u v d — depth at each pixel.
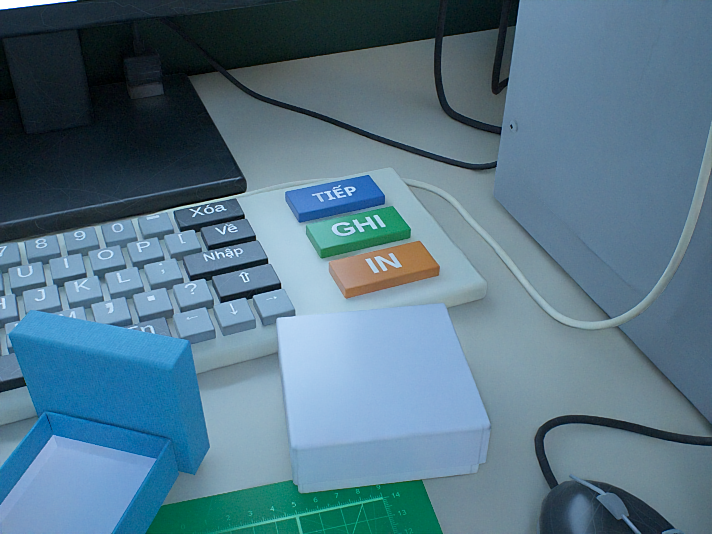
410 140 0.656
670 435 0.420
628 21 0.411
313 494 0.393
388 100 0.707
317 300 0.483
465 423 0.382
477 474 0.407
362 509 0.387
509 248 0.549
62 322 0.380
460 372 0.408
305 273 0.502
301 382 0.402
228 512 0.384
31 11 0.541
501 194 0.567
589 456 0.417
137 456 0.398
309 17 0.783
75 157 0.600
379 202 0.558
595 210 0.470
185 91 0.683
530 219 0.539
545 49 0.481
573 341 0.481
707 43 0.367
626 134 0.431
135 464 0.402
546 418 0.435
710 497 0.399
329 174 0.615
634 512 0.349
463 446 0.386
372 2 0.798
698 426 0.433
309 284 0.494
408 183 0.603
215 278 0.486
